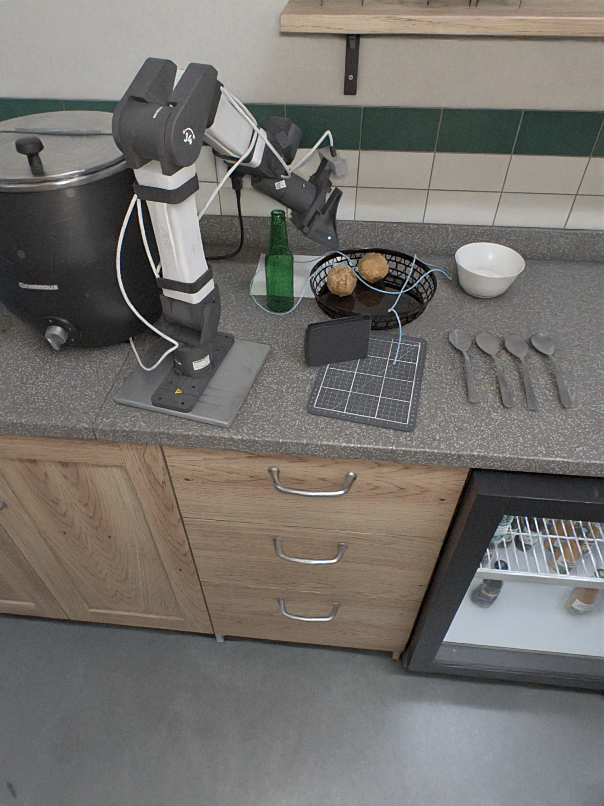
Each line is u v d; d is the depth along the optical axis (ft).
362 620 4.140
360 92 3.292
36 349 3.198
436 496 2.925
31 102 3.504
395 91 3.269
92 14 3.143
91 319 2.875
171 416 2.793
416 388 2.917
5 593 4.527
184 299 2.610
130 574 4.035
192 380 2.883
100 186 2.535
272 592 3.953
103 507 3.398
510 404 2.814
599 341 3.216
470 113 3.293
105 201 2.574
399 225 3.817
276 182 3.017
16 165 2.485
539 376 2.996
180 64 3.282
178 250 2.412
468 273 3.408
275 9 3.038
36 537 3.715
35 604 4.564
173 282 2.543
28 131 2.789
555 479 2.697
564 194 3.589
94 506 3.400
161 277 2.631
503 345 3.195
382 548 3.362
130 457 2.951
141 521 3.473
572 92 3.180
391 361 3.080
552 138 3.346
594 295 3.566
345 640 4.447
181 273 2.505
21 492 3.369
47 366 3.086
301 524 3.259
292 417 2.782
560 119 3.267
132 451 2.911
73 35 3.229
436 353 3.146
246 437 2.689
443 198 3.681
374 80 3.238
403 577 3.597
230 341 3.122
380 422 2.738
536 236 3.773
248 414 2.800
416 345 3.183
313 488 2.986
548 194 3.594
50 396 2.907
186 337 2.789
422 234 3.847
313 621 3.892
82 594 4.383
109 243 2.660
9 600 4.622
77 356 3.148
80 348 3.202
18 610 4.700
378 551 3.393
